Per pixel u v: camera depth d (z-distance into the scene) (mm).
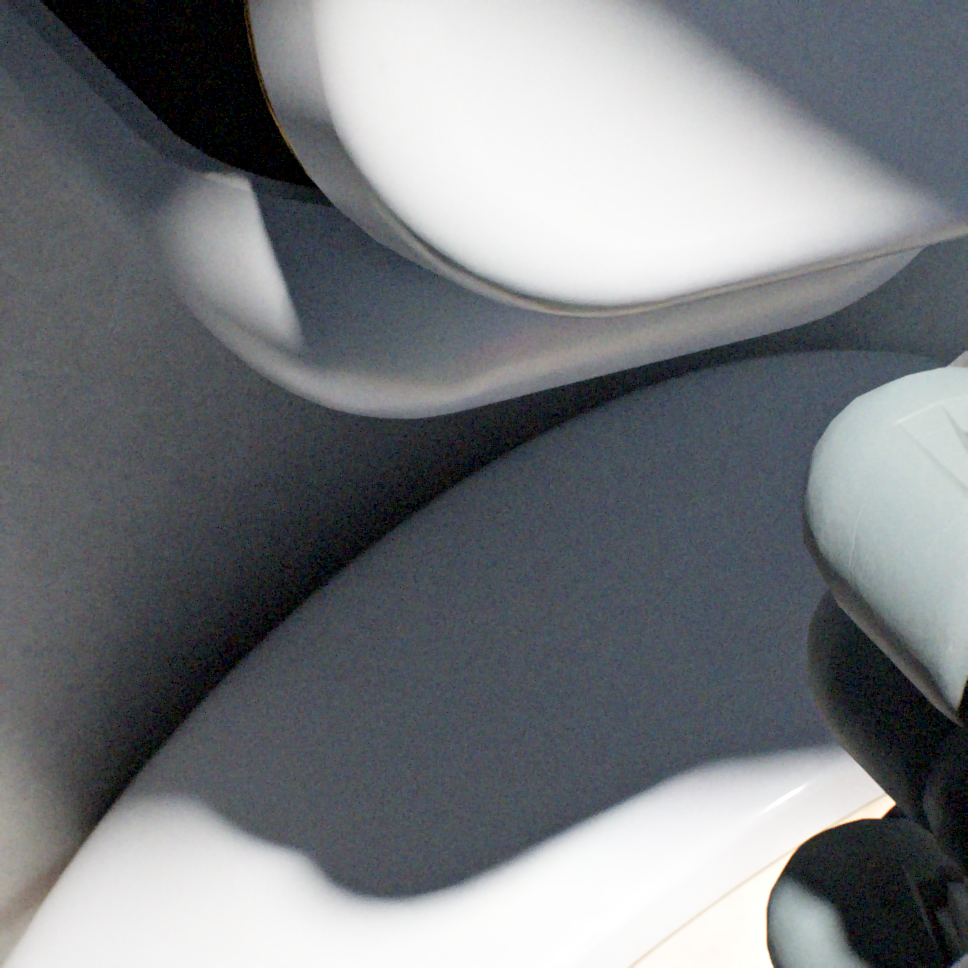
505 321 185
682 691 281
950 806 143
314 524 322
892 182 170
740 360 325
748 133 164
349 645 303
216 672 330
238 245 183
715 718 277
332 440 315
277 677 307
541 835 277
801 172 167
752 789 270
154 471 305
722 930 266
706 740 275
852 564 132
